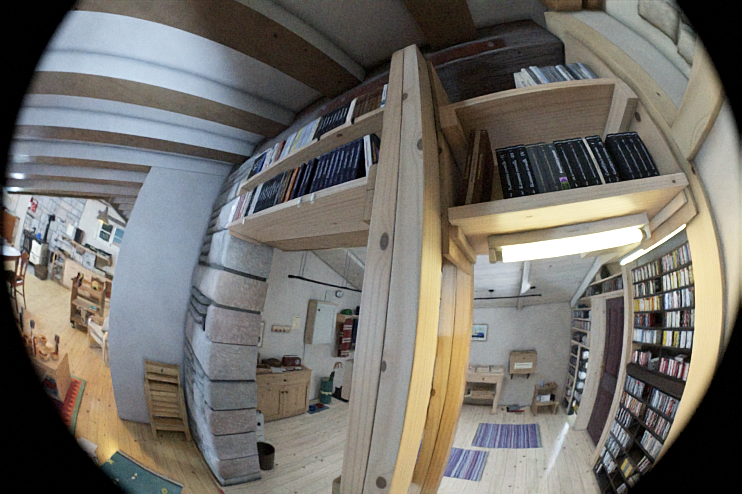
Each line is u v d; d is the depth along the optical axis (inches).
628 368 21.86
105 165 33.63
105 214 49.06
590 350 55.16
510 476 25.45
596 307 60.49
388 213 14.23
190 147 49.45
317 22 26.53
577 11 11.52
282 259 110.98
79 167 26.25
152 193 51.16
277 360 89.75
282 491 22.40
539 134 19.24
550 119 16.76
